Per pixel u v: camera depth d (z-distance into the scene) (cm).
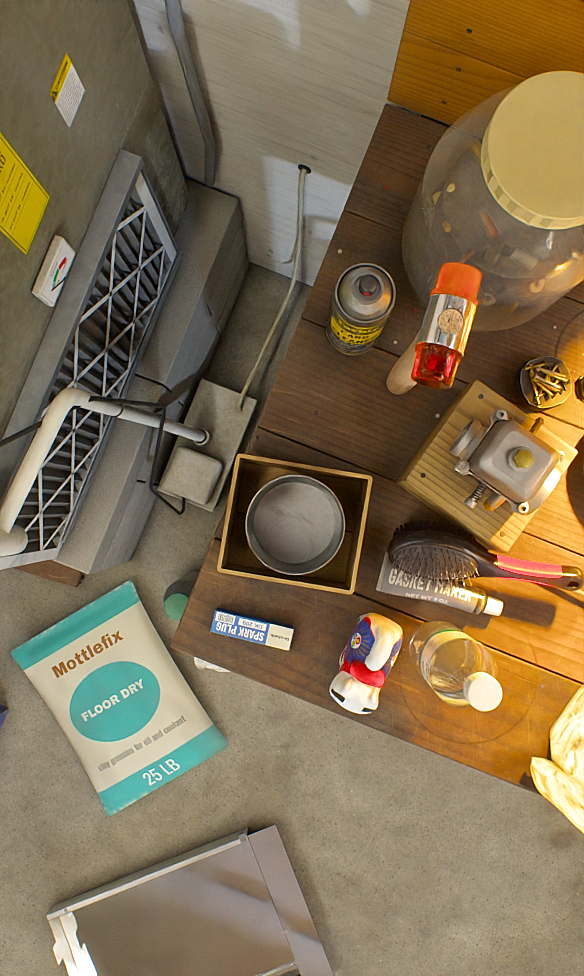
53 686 178.5
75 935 183.8
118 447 147.2
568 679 91.3
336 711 91.1
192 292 148.1
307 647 91.3
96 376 127.8
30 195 86.0
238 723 185.2
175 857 182.9
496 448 73.7
